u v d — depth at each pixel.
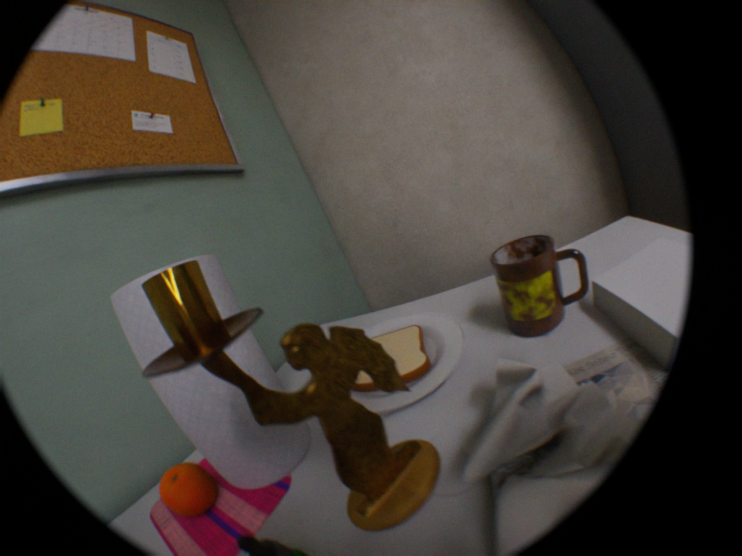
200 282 0.087
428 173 0.663
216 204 0.457
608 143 0.371
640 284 0.102
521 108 0.486
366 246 0.808
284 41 0.728
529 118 0.483
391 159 0.699
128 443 0.169
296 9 0.666
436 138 0.624
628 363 0.083
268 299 0.487
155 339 0.149
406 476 0.121
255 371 0.195
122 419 0.180
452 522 0.074
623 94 0.231
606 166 0.394
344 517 0.106
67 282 0.187
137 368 0.230
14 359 0.094
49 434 0.092
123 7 0.295
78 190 0.223
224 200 0.479
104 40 0.251
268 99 0.801
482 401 0.164
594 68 0.281
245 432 0.161
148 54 0.358
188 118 0.436
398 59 0.597
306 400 0.105
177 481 0.126
